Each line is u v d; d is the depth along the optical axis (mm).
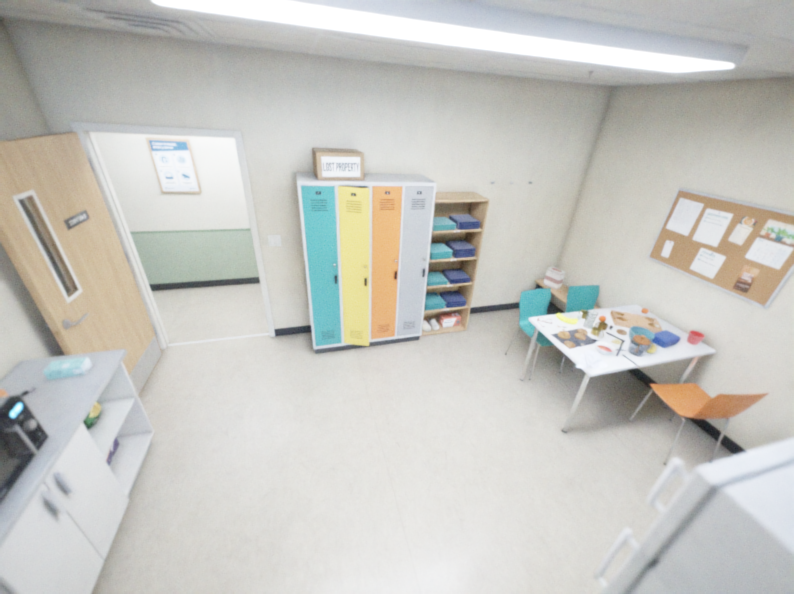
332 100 2938
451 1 1148
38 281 2052
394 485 2453
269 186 3124
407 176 3290
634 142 3450
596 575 1335
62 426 1691
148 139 3810
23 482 1449
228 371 3362
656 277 3360
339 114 3004
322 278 3241
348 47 2295
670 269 3226
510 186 3840
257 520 2200
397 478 2500
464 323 4244
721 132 2757
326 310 3425
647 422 3123
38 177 2119
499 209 3945
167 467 2474
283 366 3471
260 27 1835
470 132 3414
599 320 3230
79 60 2397
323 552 2066
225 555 2026
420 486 2458
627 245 3624
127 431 2499
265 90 2771
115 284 2809
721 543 869
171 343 3683
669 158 3146
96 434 2113
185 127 2741
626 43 1387
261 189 3117
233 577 1937
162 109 2647
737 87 2638
